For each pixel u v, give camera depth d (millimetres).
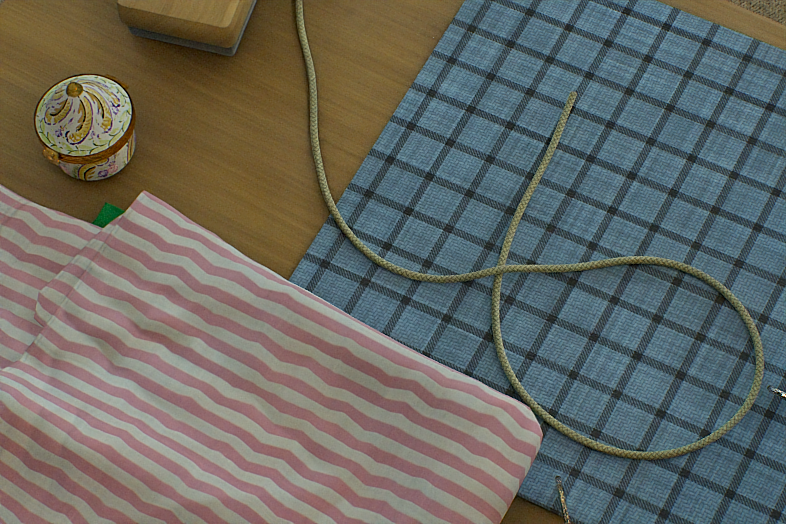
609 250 994
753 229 995
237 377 956
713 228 996
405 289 991
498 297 982
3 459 936
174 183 1030
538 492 936
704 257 989
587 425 950
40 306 985
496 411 909
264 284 973
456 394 915
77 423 936
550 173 1017
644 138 1023
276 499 923
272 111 1047
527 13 1064
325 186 1019
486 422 907
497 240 1000
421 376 923
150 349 967
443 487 901
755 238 992
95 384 959
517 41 1056
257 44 1068
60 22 1082
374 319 984
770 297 977
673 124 1026
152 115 1051
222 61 1064
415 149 1028
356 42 1065
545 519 932
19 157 1043
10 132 1051
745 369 959
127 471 926
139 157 1039
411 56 1058
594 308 979
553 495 935
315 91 1048
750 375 958
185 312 974
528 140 1027
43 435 933
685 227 998
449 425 911
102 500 926
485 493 899
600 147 1022
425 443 914
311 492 925
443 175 1020
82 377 961
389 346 938
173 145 1041
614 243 996
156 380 959
